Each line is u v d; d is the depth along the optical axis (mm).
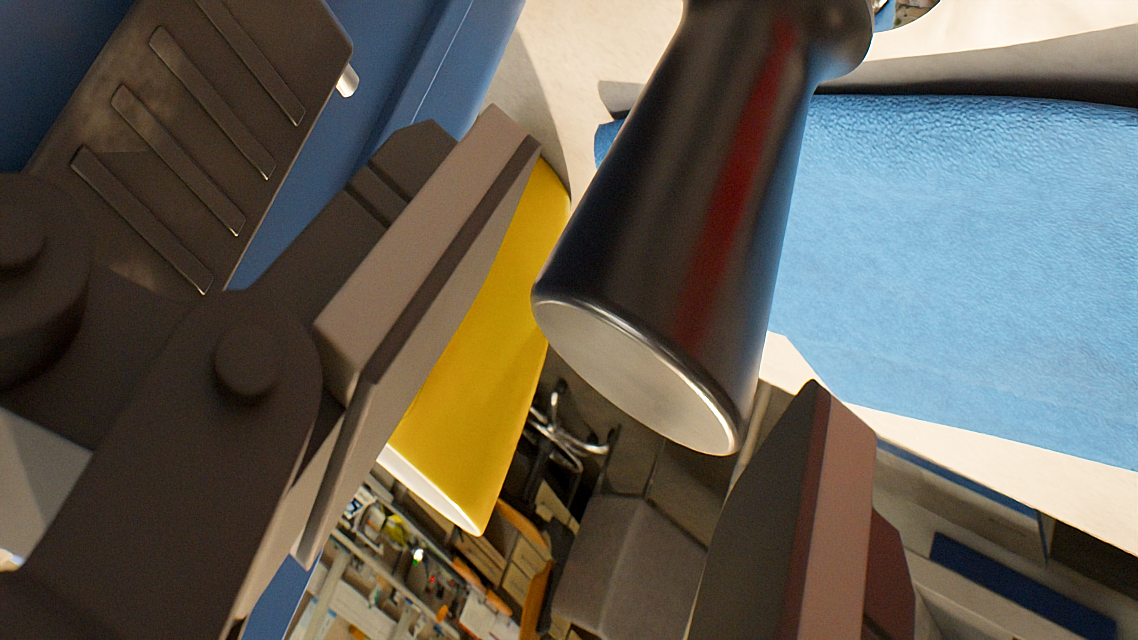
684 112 153
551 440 4451
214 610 55
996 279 235
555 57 305
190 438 62
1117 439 256
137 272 140
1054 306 229
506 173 94
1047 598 2055
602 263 141
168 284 144
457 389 319
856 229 258
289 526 74
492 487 330
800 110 159
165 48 140
